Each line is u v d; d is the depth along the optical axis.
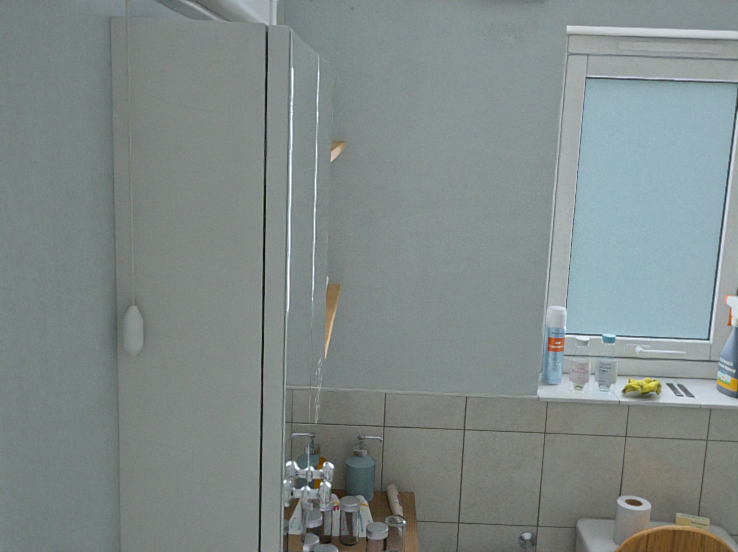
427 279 2.052
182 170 0.727
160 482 0.782
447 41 1.945
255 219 0.734
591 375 2.276
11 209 0.529
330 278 2.054
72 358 0.647
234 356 0.758
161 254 0.741
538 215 2.020
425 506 2.156
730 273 2.242
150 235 0.738
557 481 2.139
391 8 1.932
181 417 0.770
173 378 0.763
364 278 2.053
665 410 2.101
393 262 2.045
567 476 2.136
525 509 2.154
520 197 2.012
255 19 1.046
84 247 0.663
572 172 2.195
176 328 0.754
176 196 0.731
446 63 1.954
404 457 2.131
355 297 2.062
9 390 0.537
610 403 2.085
